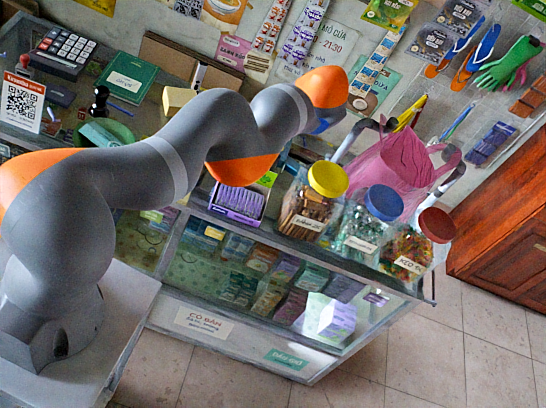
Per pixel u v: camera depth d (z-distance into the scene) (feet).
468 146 9.259
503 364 8.938
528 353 9.303
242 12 8.211
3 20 8.788
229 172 3.635
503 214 8.706
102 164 2.954
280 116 3.939
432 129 9.147
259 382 7.172
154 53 8.862
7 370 3.407
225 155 3.573
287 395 7.205
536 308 9.641
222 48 8.774
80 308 3.350
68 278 2.716
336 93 4.459
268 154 3.803
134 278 4.135
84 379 3.552
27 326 3.146
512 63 7.608
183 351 7.045
